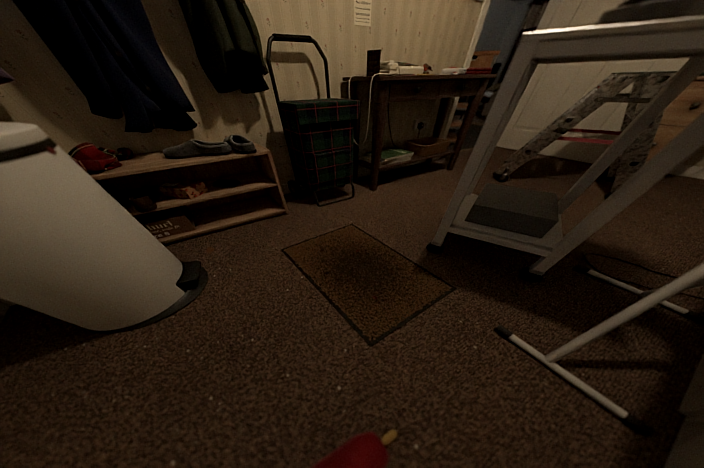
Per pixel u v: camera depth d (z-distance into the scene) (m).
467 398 0.547
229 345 0.669
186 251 1.046
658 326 0.693
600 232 1.109
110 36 0.688
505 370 0.597
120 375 0.605
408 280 0.859
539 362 0.612
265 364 0.622
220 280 0.889
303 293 0.827
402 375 0.592
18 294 0.508
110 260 0.576
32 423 0.523
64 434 0.505
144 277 0.665
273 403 0.546
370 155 1.531
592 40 0.411
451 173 1.828
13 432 0.510
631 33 0.386
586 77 1.743
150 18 0.792
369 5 1.083
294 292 0.831
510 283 0.847
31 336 0.705
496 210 0.776
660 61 1.471
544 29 1.818
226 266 0.956
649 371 0.589
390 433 0.476
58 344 0.681
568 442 0.478
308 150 1.111
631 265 0.914
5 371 0.620
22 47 0.708
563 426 0.500
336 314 0.750
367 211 1.330
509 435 0.489
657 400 0.536
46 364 0.633
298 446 0.481
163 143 1.044
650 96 1.073
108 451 0.480
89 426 0.516
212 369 0.614
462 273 0.895
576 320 0.715
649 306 0.488
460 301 0.784
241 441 0.490
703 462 0.409
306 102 0.987
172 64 0.892
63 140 0.883
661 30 0.370
